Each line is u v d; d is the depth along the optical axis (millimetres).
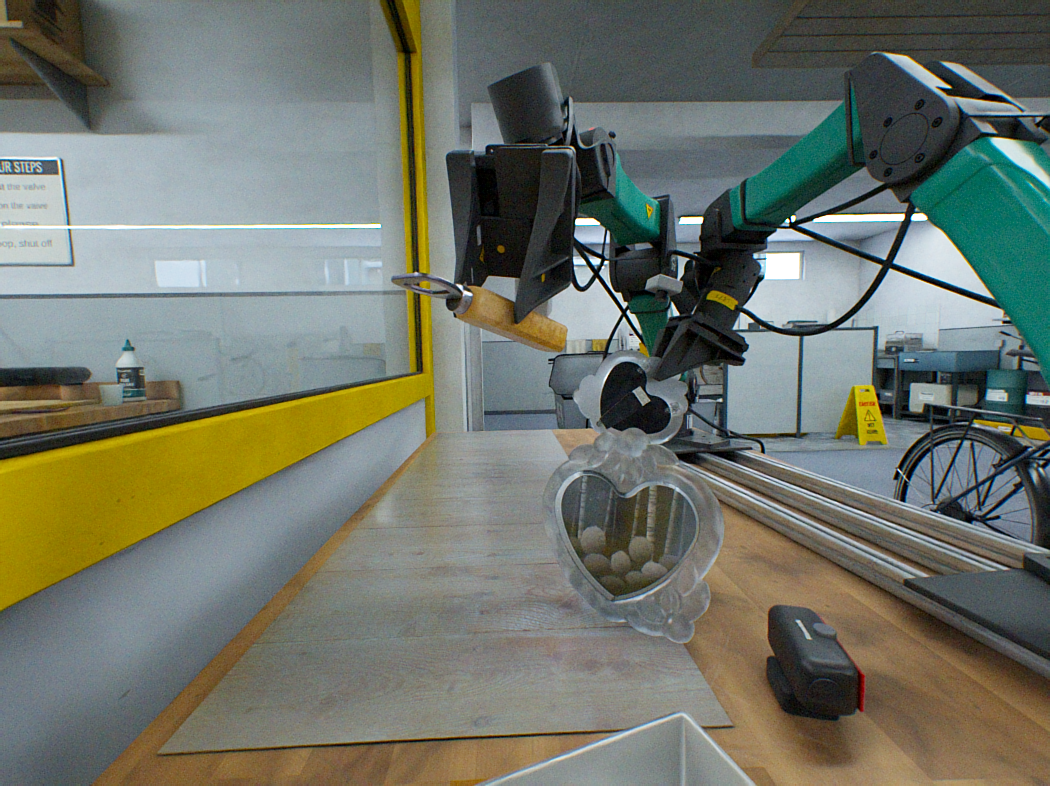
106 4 1585
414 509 577
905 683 265
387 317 1702
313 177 1653
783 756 219
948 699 253
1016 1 1664
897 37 1830
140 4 1589
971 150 332
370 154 1653
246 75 1618
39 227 1627
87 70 1520
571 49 2169
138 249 1653
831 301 7657
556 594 365
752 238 605
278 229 1664
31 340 1666
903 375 6205
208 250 1661
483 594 368
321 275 1682
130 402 1570
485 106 2606
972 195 336
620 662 284
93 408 1384
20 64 1484
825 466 3827
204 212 1650
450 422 1742
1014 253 317
